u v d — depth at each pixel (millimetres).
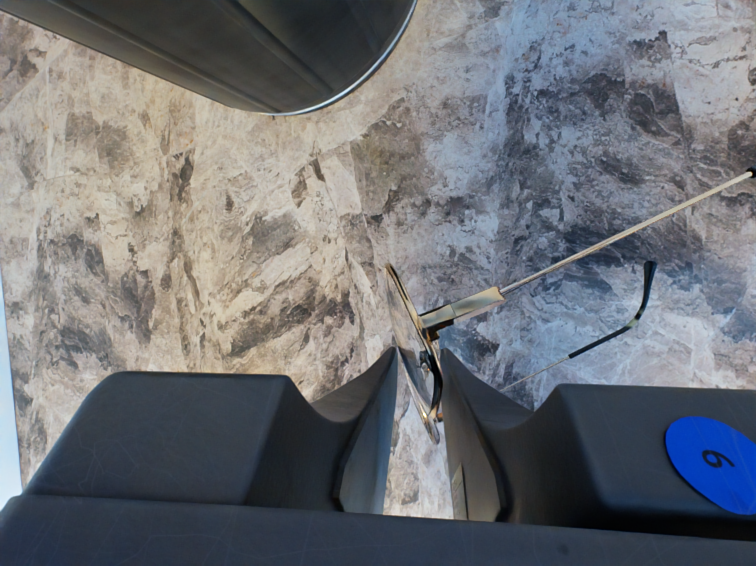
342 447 63
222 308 372
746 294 243
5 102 475
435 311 85
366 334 324
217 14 191
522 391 285
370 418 84
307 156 343
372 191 323
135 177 408
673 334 255
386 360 124
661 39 258
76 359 435
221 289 372
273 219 354
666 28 257
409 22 313
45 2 169
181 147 388
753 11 243
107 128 421
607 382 267
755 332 242
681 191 254
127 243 411
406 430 313
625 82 264
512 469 52
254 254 360
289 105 304
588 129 271
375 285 322
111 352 418
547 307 279
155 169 399
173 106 392
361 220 326
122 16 180
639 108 262
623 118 265
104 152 422
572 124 275
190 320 384
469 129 297
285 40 227
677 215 255
